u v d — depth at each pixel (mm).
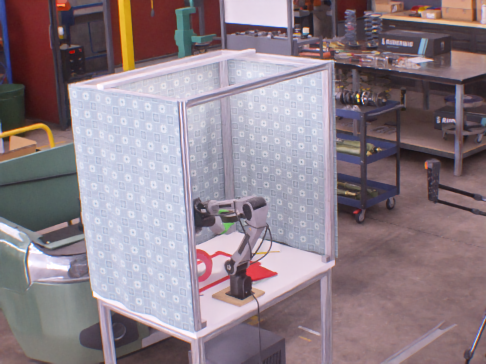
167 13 9297
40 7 9502
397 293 5403
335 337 4901
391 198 6814
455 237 6231
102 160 3306
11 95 9339
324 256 3762
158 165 3079
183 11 7393
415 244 6148
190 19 7511
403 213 6761
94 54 13329
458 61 8131
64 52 9802
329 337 3902
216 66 3948
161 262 3203
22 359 4786
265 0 6865
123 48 7767
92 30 13217
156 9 9181
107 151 3256
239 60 3905
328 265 3768
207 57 3839
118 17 8848
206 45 7630
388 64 8091
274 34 7243
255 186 4019
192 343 3250
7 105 9353
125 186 3234
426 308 5179
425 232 6358
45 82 9784
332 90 3596
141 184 3178
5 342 4986
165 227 3139
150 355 4796
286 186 3900
